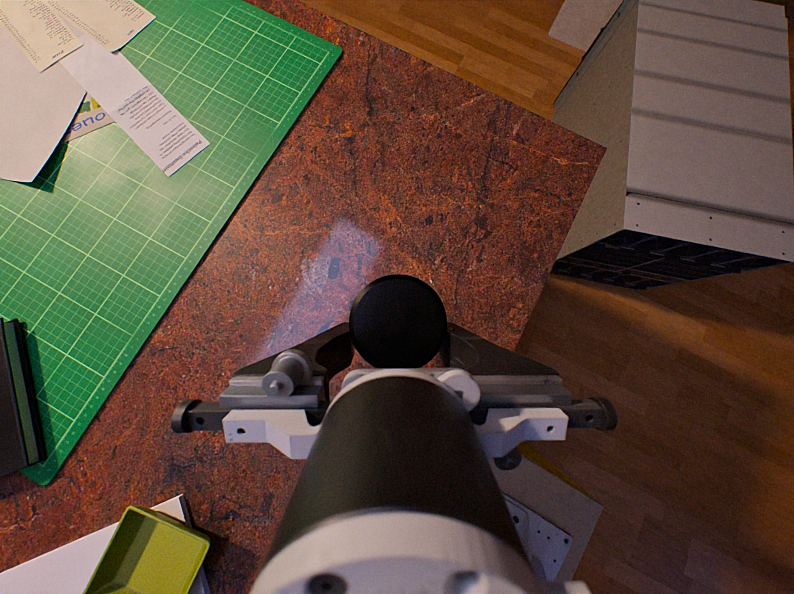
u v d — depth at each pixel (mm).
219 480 265
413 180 318
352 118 328
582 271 1005
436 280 300
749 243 654
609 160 754
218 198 307
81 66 327
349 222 308
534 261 305
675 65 728
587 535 522
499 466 108
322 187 314
